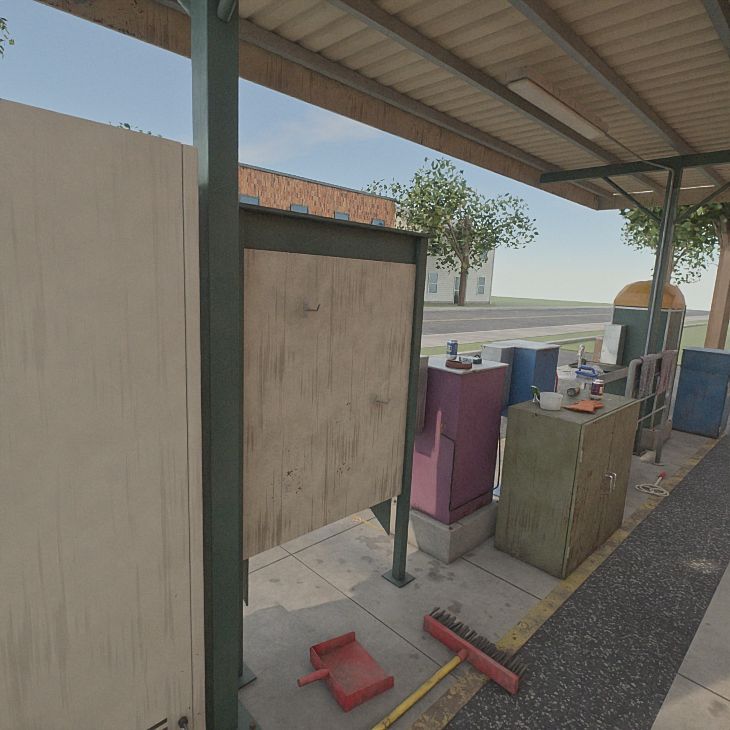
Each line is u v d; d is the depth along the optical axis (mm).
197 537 1240
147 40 2271
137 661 1178
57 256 926
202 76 1192
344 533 2854
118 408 1051
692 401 5265
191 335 1142
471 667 1897
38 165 882
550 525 2518
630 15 2192
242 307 1547
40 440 955
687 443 4944
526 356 3170
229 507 1423
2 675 974
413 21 2333
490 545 2802
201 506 1235
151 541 1153
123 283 1017
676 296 4558
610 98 3166
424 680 1824
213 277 1272
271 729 1596
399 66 2825
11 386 907
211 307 1282
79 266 954
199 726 1341
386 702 1720
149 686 1212
